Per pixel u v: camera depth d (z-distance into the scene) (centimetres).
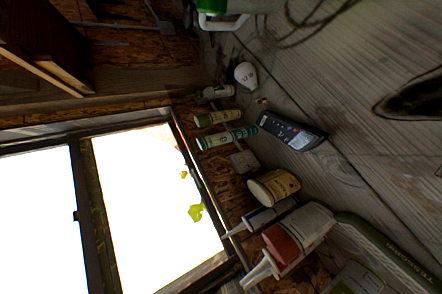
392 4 11.6
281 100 27.0
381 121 15.3
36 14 35.2
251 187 35.7
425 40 10.9
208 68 53.5
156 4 87.7
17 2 30.6
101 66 53.3
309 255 39.1
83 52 52.8
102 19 67.4
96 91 41.5
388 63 13.1
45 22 37.5
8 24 25.7
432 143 12.8
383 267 22.5
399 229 18.1
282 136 27.5
